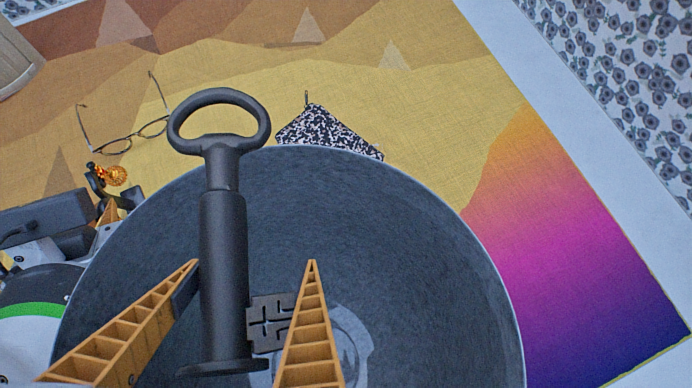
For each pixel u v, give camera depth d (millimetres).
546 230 654
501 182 688
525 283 622
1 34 718
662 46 593
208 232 190
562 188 681
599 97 738
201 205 198
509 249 643
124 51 820
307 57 802
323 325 150
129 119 756
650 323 594
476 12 840
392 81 774
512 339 261
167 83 786
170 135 216
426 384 423
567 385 565
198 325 435
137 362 146
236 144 214
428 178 694
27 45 766
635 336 588
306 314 158
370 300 487
